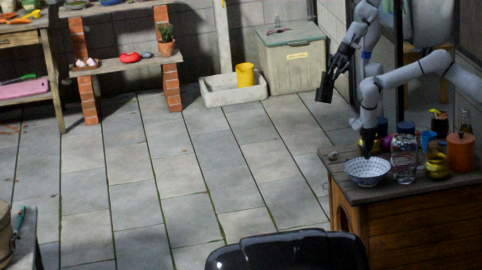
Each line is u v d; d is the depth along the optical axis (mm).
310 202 5092
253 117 6340
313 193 5188
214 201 5210
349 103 6398
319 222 4874
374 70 4261
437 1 5434
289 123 6179
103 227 5042
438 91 6473
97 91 7007
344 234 2685
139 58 6414
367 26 3919
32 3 6249
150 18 6859
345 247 2665
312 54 6599
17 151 6166
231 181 5430
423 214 3890
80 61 6406
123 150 6007
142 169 5703
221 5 6696
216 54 7075
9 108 6927
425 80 6700
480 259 4044
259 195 5229
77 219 5158
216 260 2649
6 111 6895
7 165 5954
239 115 6398
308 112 6332
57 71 6662
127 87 7041
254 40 7089
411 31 5459
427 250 3969
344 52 3921
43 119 6674
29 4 6247
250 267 2627
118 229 5001
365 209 3814
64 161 5930
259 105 6538
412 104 6291
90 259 4730
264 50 6616
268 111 6418
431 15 5462
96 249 4821
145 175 5617
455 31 4236
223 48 6833
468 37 4095
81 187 5543
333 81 3969
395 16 5106
